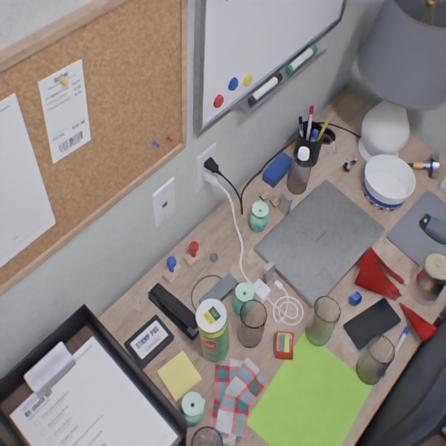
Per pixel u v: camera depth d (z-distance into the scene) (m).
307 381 1.227
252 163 1.579
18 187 0.862
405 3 1.432
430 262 1.308
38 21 0.746
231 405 1.179
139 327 1.277
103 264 1.216
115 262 1.254
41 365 1.112
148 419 1.086
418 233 1.487
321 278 1.365
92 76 0.865
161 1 0.901
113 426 1.074
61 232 1.014
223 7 1.046
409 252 1.449
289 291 1.360
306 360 1.255
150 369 1.222
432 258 1.315
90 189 1.015
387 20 1.300
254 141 1.510
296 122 1.682
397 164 1.565
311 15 1.357
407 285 1.395
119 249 1.237
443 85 1.325
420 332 1.267
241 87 1.267
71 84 0.837
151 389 1.098
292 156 1.623
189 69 1.086
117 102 0.946
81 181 0.982
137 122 1.022
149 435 1.069
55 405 1.089
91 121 0.919
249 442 1.146
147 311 1.302
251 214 1.433
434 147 1.735
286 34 1.305
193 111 1.175
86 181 0.993
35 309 1.099
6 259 0.929
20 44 0.731
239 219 1.477
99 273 1.223
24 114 0.796
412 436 1.019
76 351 1.157
